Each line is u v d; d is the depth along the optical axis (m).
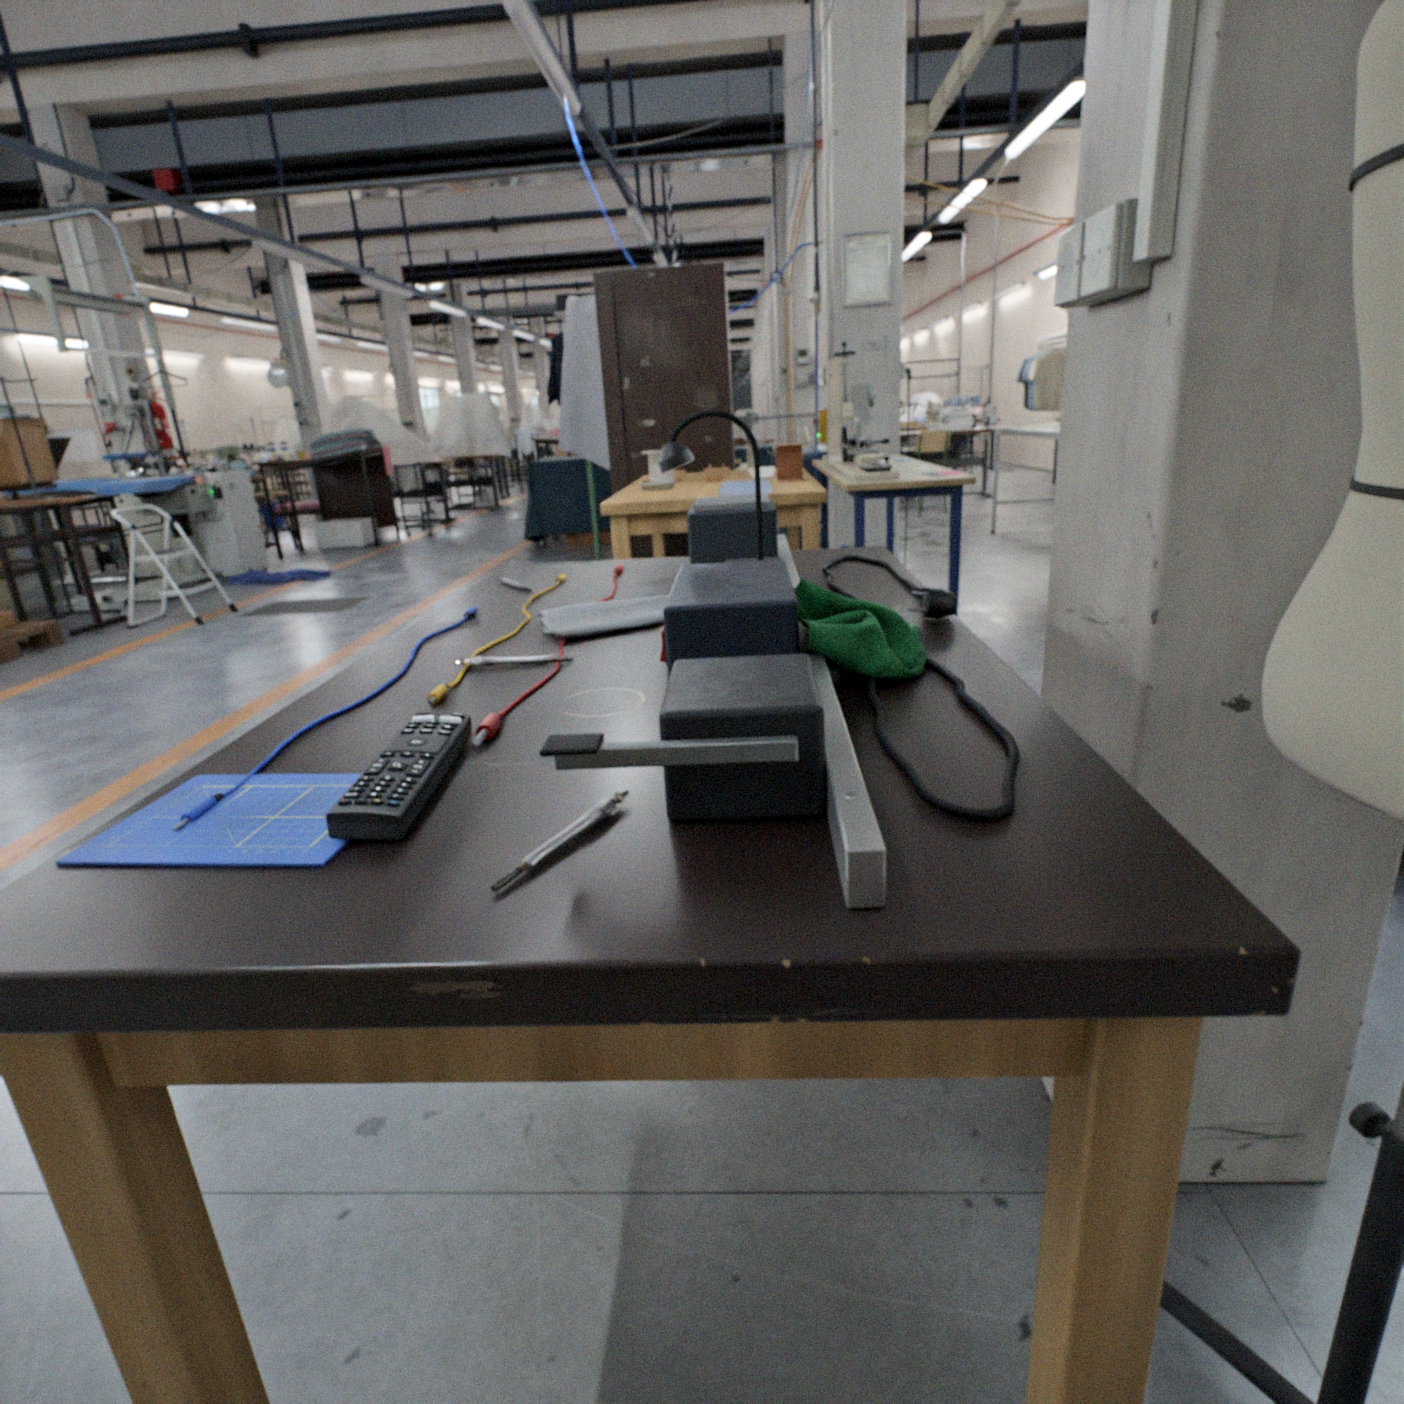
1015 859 0.465
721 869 0.474
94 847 0.543
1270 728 0.718
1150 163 0.858
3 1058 0.469
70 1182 0.496
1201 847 1.048
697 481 3.222
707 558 1.232
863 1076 0.460
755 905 0.438
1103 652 1.091
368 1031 0.468
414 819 0.555
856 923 0.417
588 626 1.000
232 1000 0.418
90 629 5.517
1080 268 1.008
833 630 0.740
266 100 8.856
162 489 6.487
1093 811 0.512
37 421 6.217
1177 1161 0.448
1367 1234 0.780
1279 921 1.075
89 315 7.769
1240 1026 1.128
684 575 0.881
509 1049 0.467
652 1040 0.460
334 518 9.296
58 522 6.668
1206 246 0.841
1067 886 0.437
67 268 7.650
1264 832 1.038
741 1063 0.461
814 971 0.394
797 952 0.398
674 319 3.595
